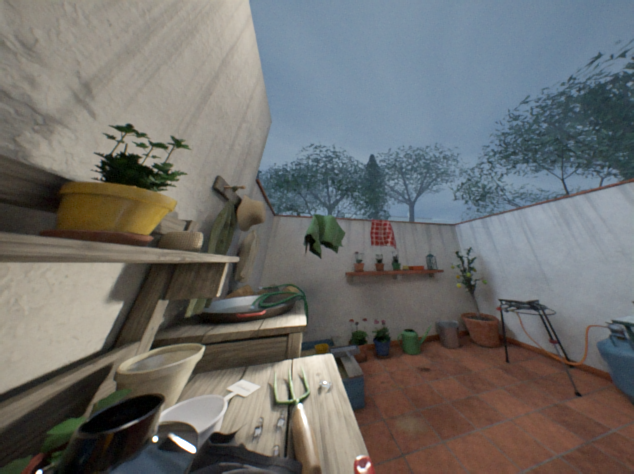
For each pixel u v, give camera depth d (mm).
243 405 356
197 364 498
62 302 320
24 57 248
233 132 909
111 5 339
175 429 189
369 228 2717
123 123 385
